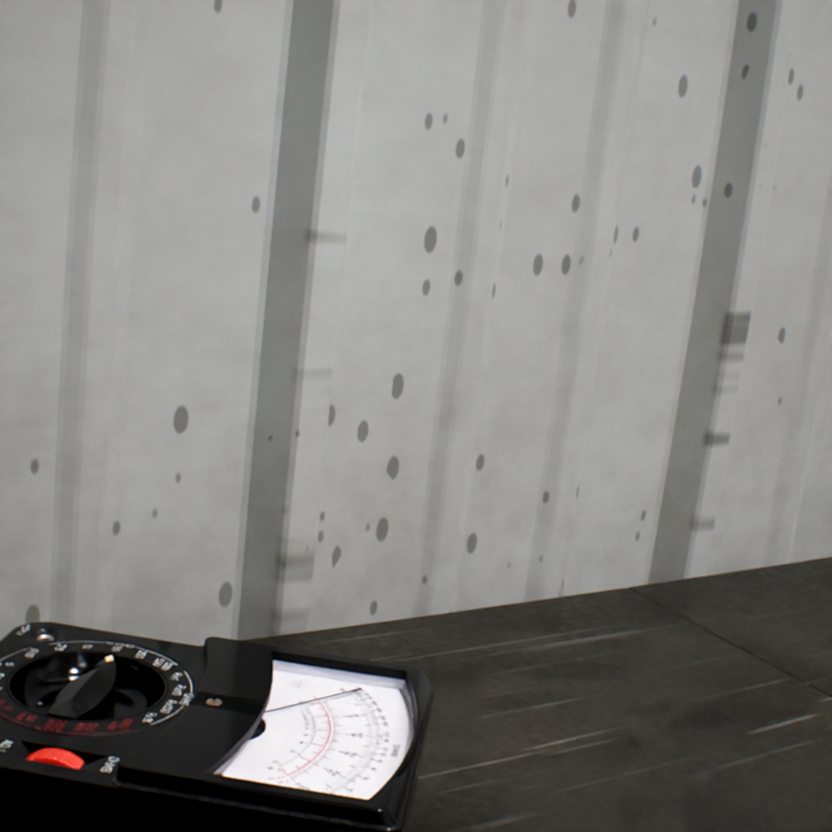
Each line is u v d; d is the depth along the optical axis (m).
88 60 0.424
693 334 0.609
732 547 0.670
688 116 0.576
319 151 0.462
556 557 0.597
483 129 0.515
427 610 0.564
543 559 0.594
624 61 0.543
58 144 0.428
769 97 0.574
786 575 0.616
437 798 0.375
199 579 0.502
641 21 0.543
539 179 0.540
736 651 0.513
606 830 0.366
